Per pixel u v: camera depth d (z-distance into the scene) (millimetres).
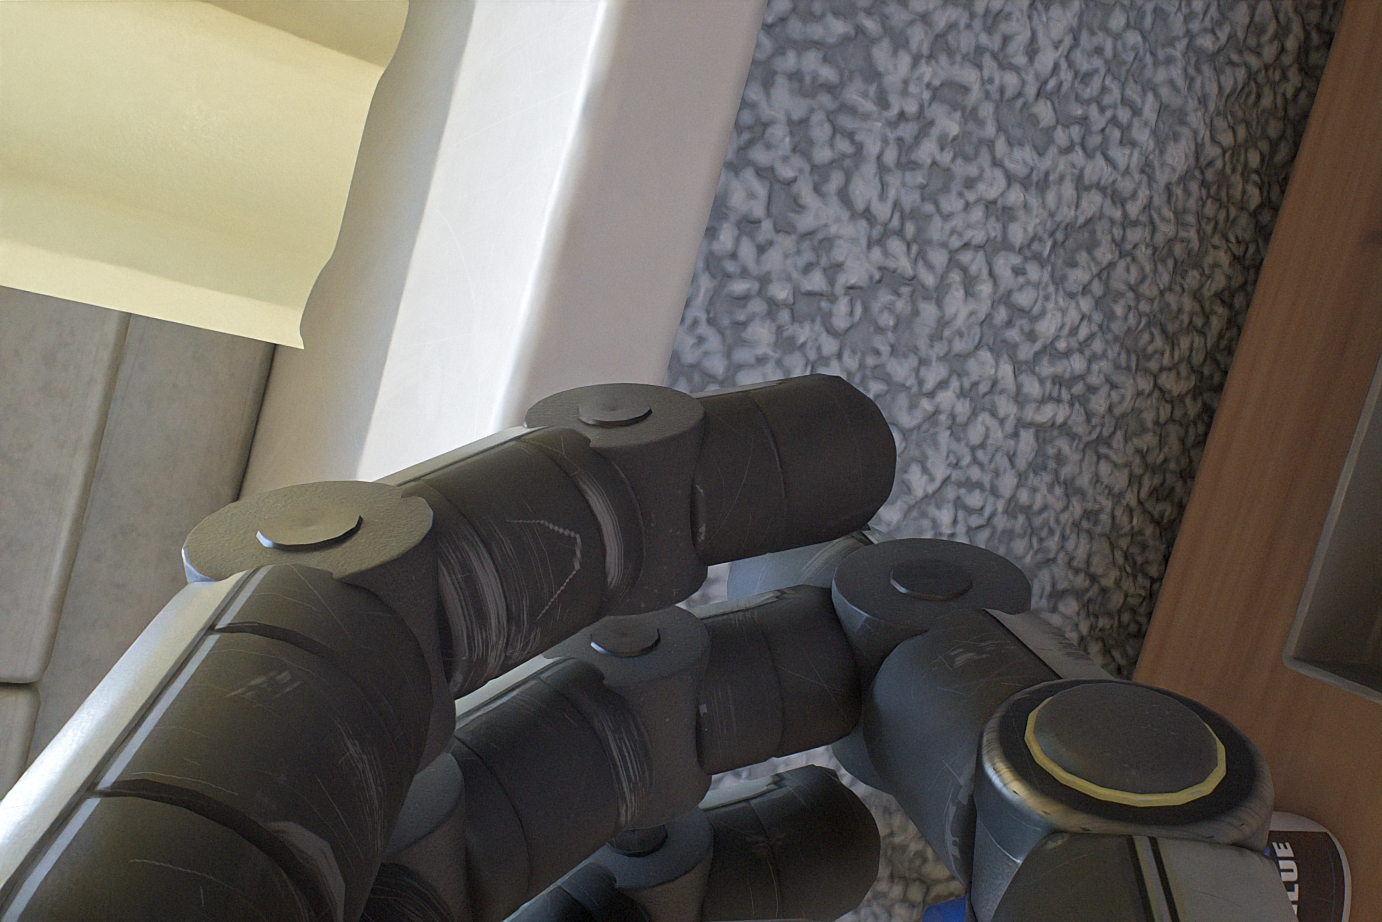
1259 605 340
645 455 141
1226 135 366
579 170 205
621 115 206
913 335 324
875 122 302
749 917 172
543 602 131
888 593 166
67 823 80
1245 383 354
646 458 142
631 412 148
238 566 114
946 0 305
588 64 205
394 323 256
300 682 98
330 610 107
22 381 272
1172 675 357
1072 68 331
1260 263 388
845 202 304
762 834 175
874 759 159
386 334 259
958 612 159
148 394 307
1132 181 350
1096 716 130
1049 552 367
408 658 111
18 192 165
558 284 207
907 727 150
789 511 152
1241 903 111
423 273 248
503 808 137
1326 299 339
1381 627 310
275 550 117
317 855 88
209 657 98
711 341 293
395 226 265
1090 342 357
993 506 351
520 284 211
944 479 340
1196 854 115
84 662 313
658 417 148
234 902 79
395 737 106
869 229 309
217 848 81
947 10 306
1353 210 337
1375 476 299
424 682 113
